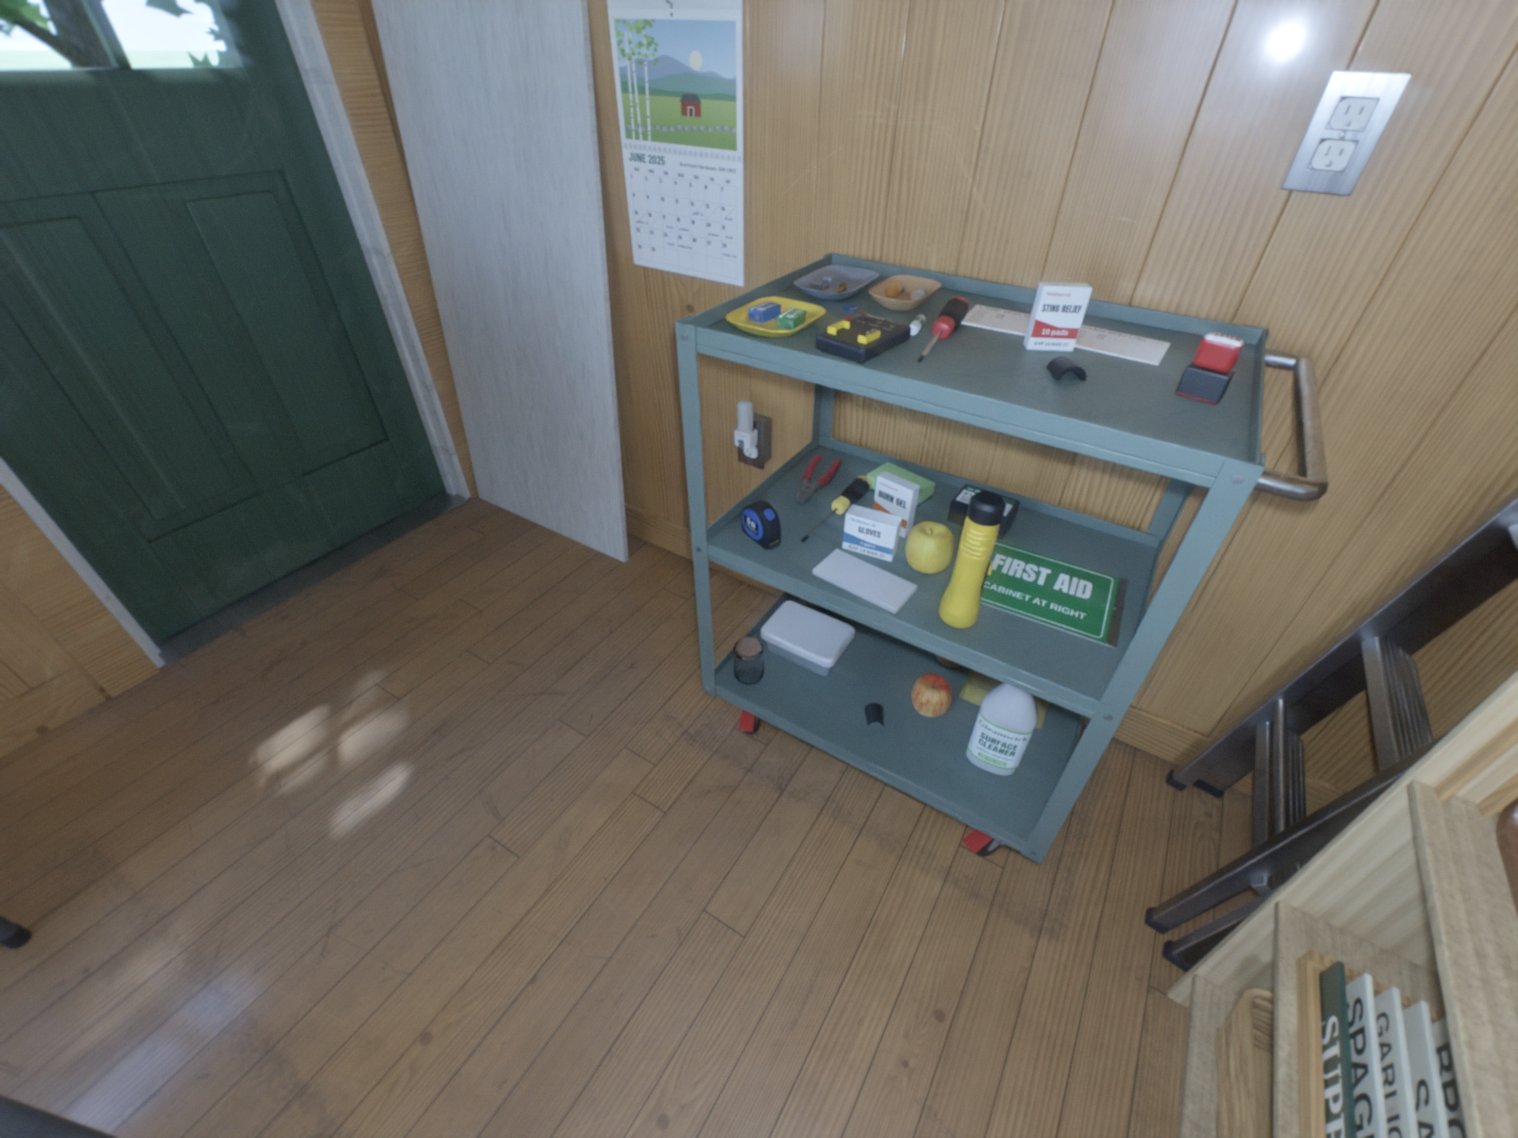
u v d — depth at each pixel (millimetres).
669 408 1579
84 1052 929
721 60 1080
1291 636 1101
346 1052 936
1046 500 1200
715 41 1070
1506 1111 437
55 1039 940
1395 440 890
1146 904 1124
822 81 1023
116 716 1377
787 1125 884
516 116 1319
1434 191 752
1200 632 1181
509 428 1806
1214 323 898
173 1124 870
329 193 1517
